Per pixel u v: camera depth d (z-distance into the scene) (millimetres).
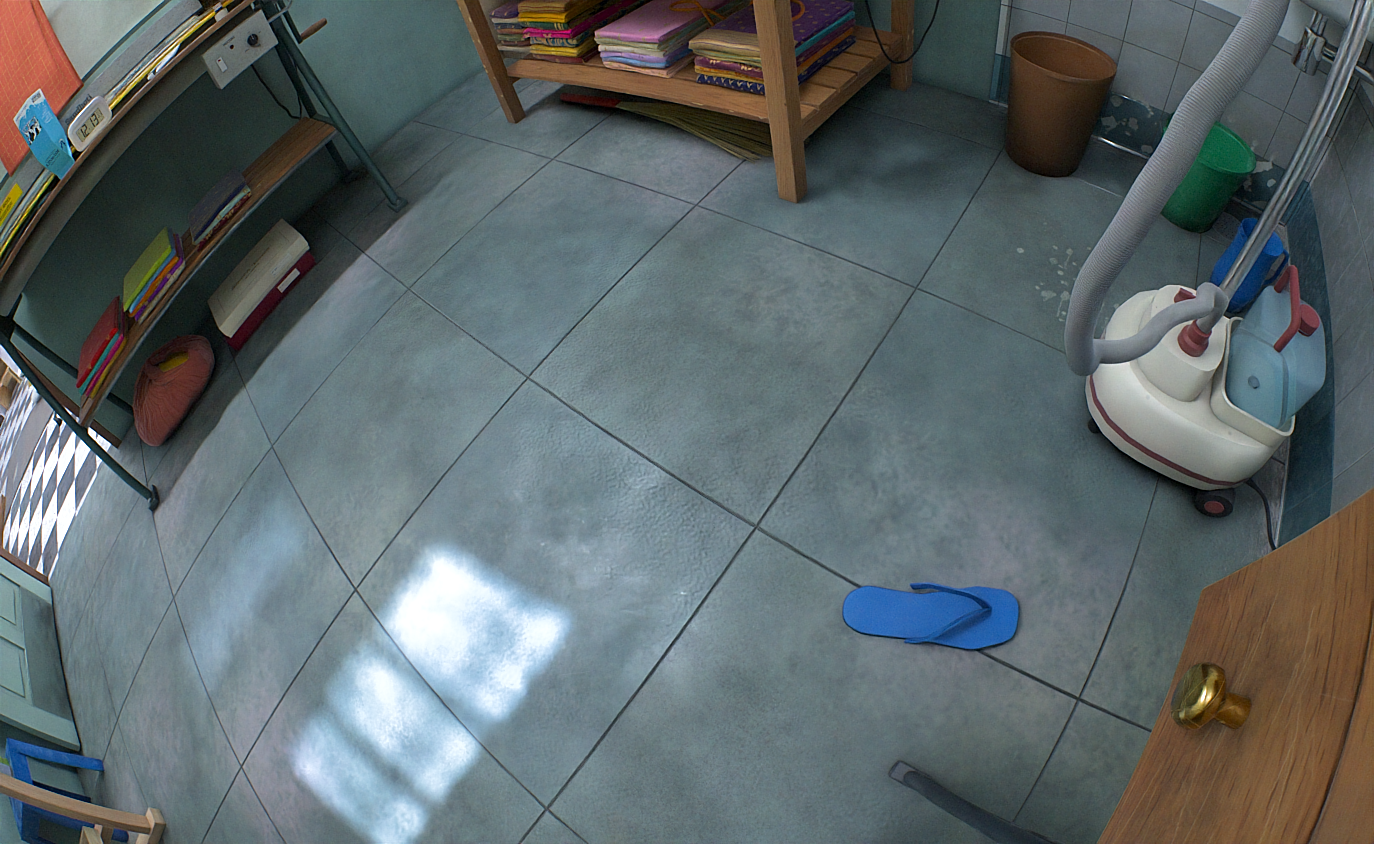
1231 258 916
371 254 1419
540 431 1008
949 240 1166
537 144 1596
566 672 759
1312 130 433
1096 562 764
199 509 977
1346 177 762
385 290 1310
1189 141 264
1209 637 171
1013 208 1208
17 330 572
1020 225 1175
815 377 1010
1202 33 929
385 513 938
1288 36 773
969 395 956
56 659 622
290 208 1616
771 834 606
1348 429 594
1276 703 106
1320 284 829
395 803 624
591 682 749
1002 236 1160
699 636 780
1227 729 123
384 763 664
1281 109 911
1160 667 652
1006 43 1293
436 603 831
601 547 872
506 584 846
